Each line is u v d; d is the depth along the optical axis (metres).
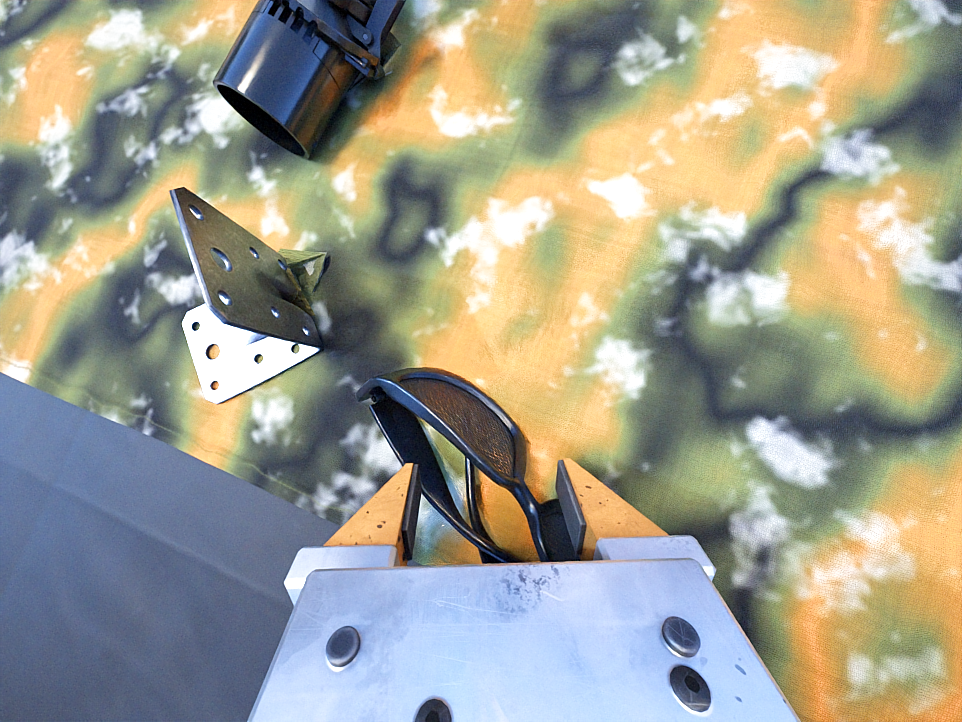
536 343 0.166
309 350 0.176
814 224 0.159
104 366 0.191
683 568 0.076
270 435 0.175
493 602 0.071
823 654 0.138
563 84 0.182
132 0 0.223
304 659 0.063
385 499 0.121
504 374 0.166
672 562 0.077
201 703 0.164
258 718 0.056
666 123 0.173
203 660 0.166
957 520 0.139
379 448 0.168
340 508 0.167
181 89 0.208
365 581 0.076
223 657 0.165
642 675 0.060
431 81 0.191
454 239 0.175
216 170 0.199
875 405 0.147
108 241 0.202
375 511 0.116
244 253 0.141
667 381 0.157
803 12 0.172
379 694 0.058
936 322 0.145
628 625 0.067
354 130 0.191
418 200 0.177
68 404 0.192
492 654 0.063
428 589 0.074
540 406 0.162
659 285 0.159
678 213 0.164
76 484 0.186
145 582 0.174
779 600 0.142
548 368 0.164
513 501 0.158
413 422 0.162
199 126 0.200
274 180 0.194
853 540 0.142
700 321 0.158
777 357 0.153
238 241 0.141
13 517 0.187
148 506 0.179
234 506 0.174
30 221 0.210
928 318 0.145
